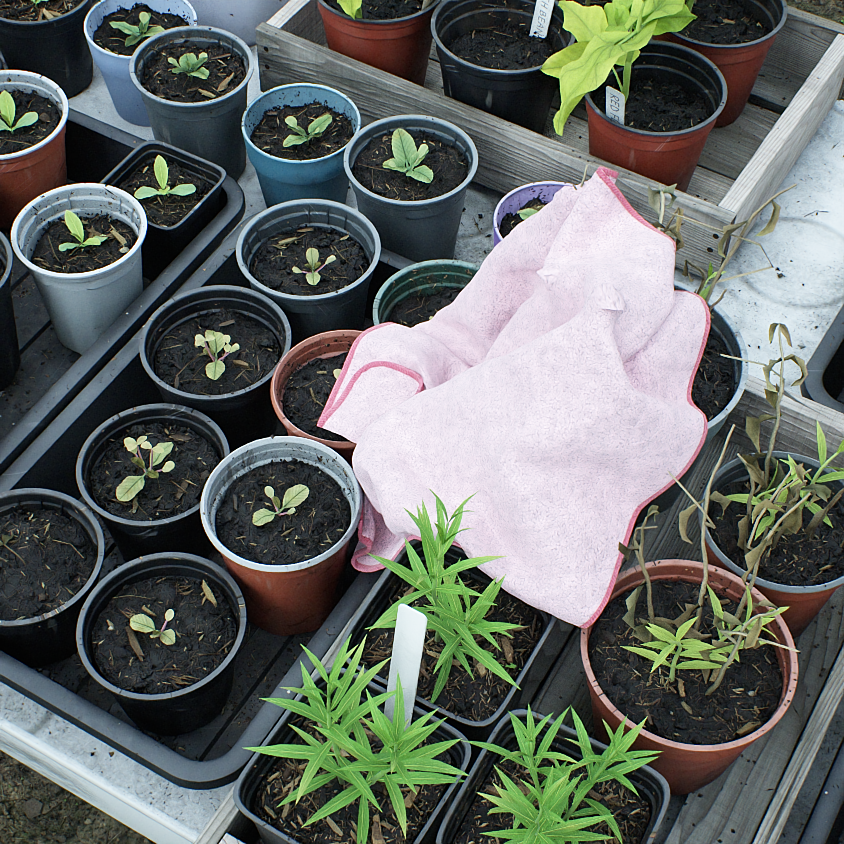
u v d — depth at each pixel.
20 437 0.907
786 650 0.769
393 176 1.024
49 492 0.861
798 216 1.113
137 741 0.785
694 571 0.798
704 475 0.939
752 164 1.042
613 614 0.791
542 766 0.734
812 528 0.807
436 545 0.743
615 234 0.774
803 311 1.054
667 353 0.748
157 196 1.032
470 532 0.767
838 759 0.791
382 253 1.006
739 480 0.854
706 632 0.788
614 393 0.719
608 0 1.155
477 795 0.718
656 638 0.765
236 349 0.915
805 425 0.912
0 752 1.641
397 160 1.015
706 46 1.063
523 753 0.687
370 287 1.023
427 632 0.779
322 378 0.904
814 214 1.115
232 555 0.805
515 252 0.823
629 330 0.728
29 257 0.977
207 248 1.010
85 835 1.586
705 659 0.733
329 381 0.903
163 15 1.153
